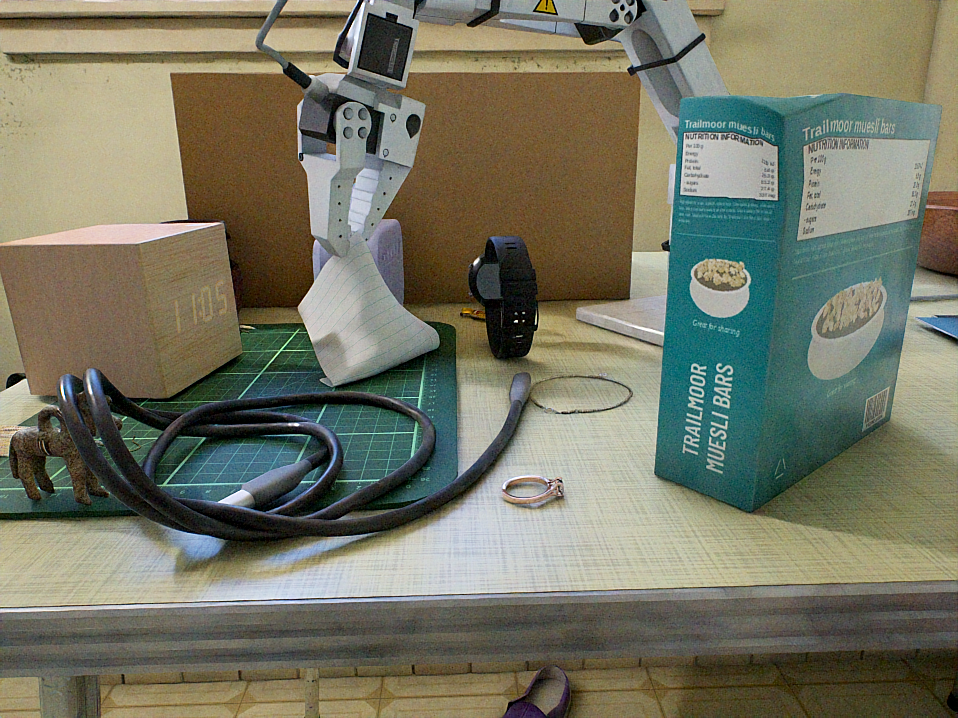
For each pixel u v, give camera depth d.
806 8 1.321
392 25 0.374
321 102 0.387
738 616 0.221
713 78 0.446
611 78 0.586
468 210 0.609
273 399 0.363
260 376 0.421
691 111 0.248
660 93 0.480
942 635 0.225
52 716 0.318
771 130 0.233
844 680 1.188
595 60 1.334
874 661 1.232
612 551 0.239
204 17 1.278
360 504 0.263
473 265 0.484
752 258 0.241
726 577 0.224
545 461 0.309
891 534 0.248
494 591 0.218
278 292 0.618
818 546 0.241
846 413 0.306
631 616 0.220
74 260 0.361
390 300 0.431
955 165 1.291
